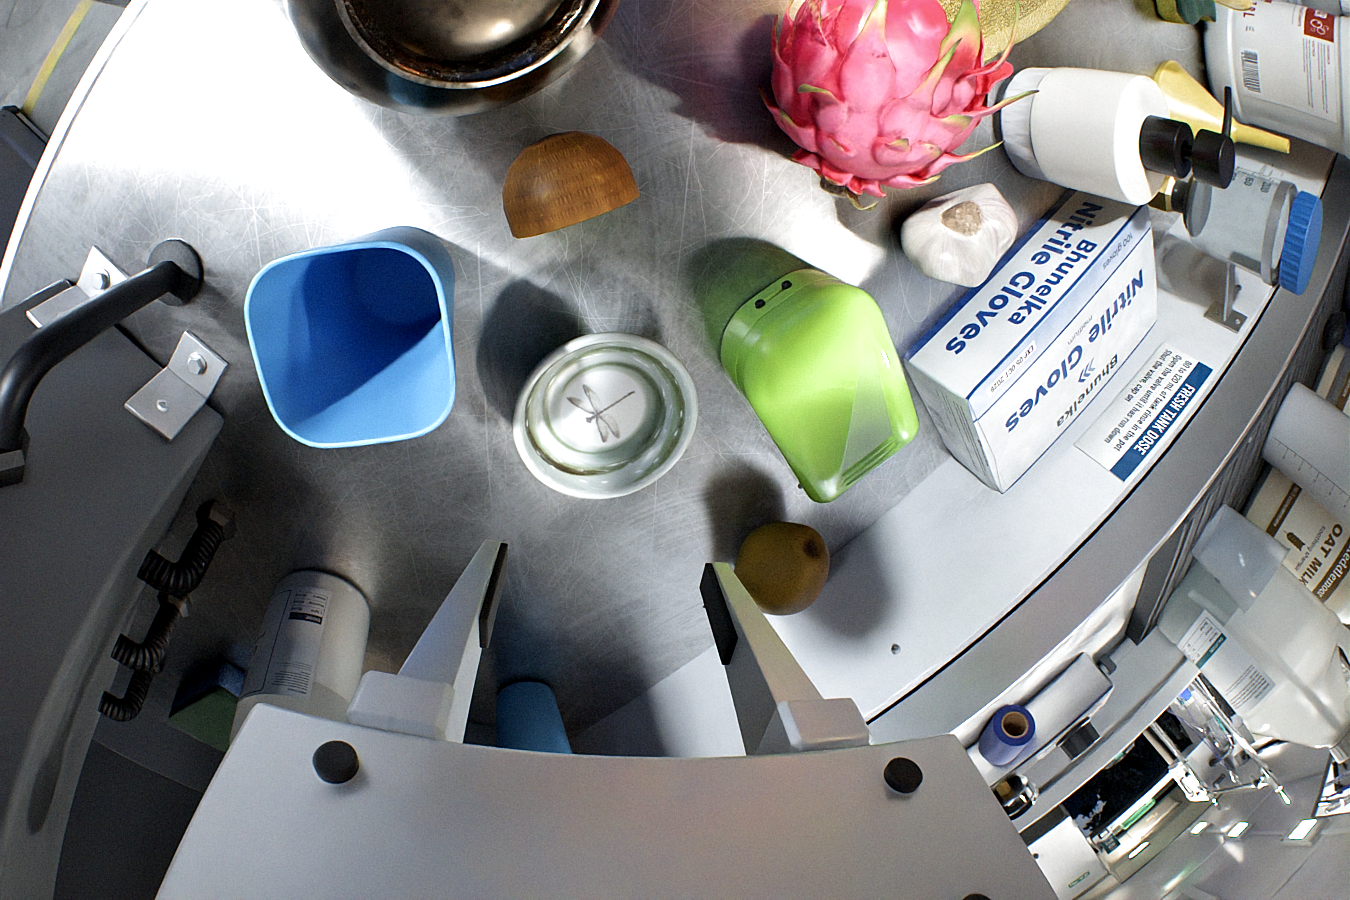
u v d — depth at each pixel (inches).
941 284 11.86
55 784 3.71
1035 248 11.13
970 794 2.39
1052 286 10.27
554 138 6.74
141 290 5.55
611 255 9.43
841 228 10.36
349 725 2.25
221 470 9.05
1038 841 73.22
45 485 4.09
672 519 13.42
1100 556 11.17
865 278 11.19
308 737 2.07
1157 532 10.27
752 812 2.26
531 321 9.68
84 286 5.87
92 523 4.67
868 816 2.26
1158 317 12.47
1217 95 9.93
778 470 13.57
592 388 10.45
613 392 10.63
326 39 4.03
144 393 6.62
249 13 4.94
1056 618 11.18
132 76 4.49
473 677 3.97
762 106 8.54
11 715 2.22
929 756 2.68
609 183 6.89
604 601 14.39
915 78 5.77
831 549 16.11
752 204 9.60
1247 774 42.30
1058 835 71.24
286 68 5.79
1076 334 10.70
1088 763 16.31
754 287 10.60
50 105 18.12
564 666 15.56
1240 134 8.24
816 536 13.05
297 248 7.52
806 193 9.74
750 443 12.81
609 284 9.73
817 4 5.56
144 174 5.59
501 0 4.22
